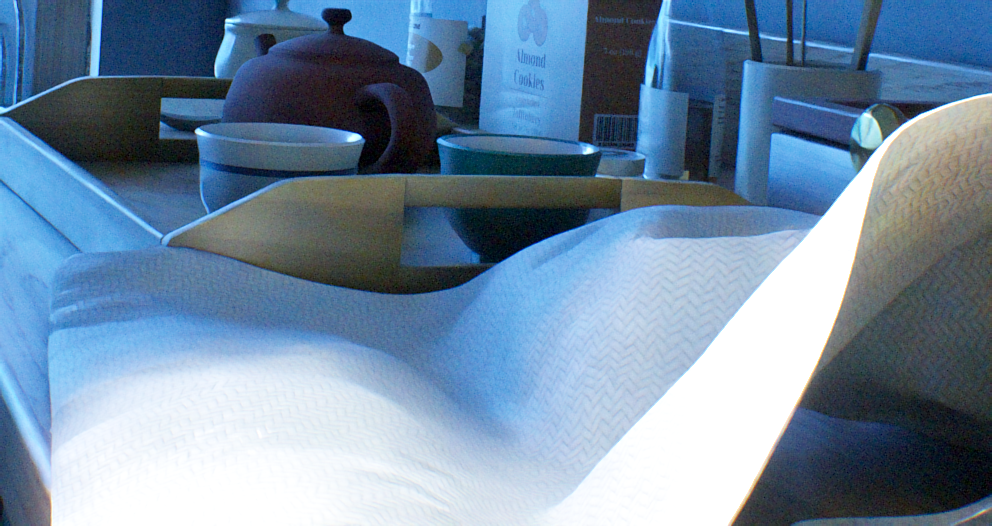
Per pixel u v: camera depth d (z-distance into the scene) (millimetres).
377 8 2153
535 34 1333
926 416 566
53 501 475
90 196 818
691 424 444
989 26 1084
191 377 525
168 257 693
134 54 2806
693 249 561
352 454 470
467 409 592
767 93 1013
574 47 1274
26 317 698
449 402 583
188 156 1086
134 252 696
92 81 1063
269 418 486
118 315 657
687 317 549
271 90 952
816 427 615
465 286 704
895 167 445
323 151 783
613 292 568
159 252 694
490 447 555
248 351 563
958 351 548
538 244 667
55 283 681
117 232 770
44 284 759
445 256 839
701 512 414
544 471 536
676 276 556
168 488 452
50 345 635
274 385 508
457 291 706
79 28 1311
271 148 777
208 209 799
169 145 1081
